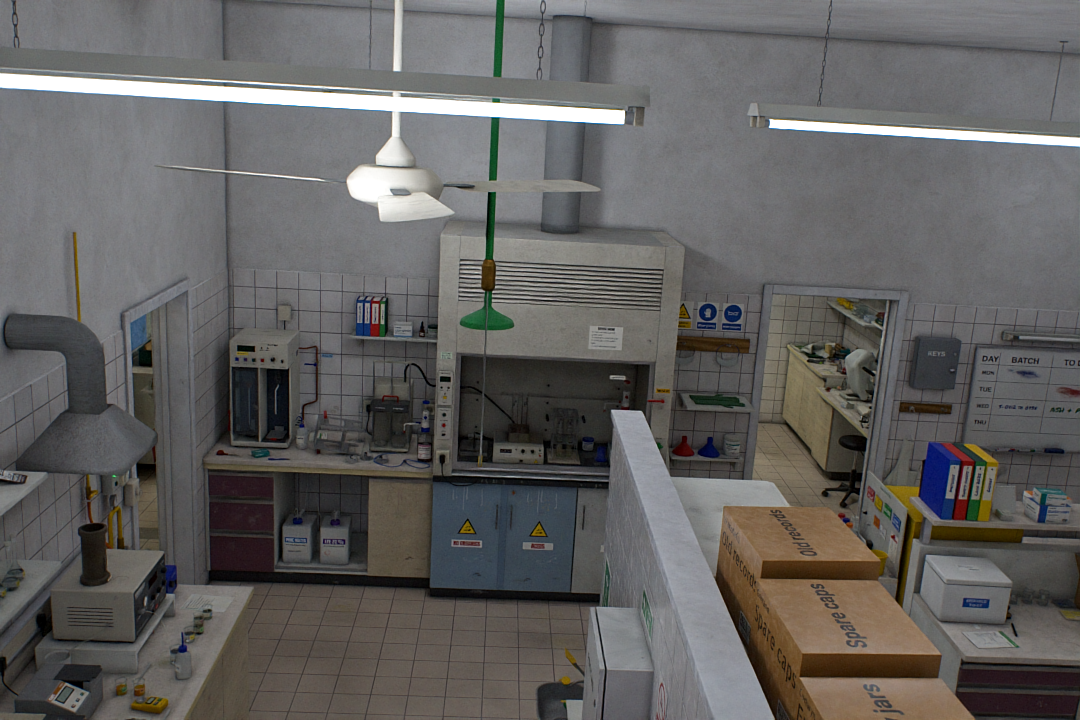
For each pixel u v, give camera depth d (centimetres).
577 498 666.5
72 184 444.9
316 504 745.9
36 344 390.8
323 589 687.3
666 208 703.6
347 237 700.4
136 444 407.7
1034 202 712.1
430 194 253.4
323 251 702.1
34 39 403.2
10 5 382.7
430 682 585.2
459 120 684.2
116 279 501.0
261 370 677.4
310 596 676.7
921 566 528.0
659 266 628.6
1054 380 742.4
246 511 673.7
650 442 365.3
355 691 572.0
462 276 625.9
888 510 559.5
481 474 656.0
